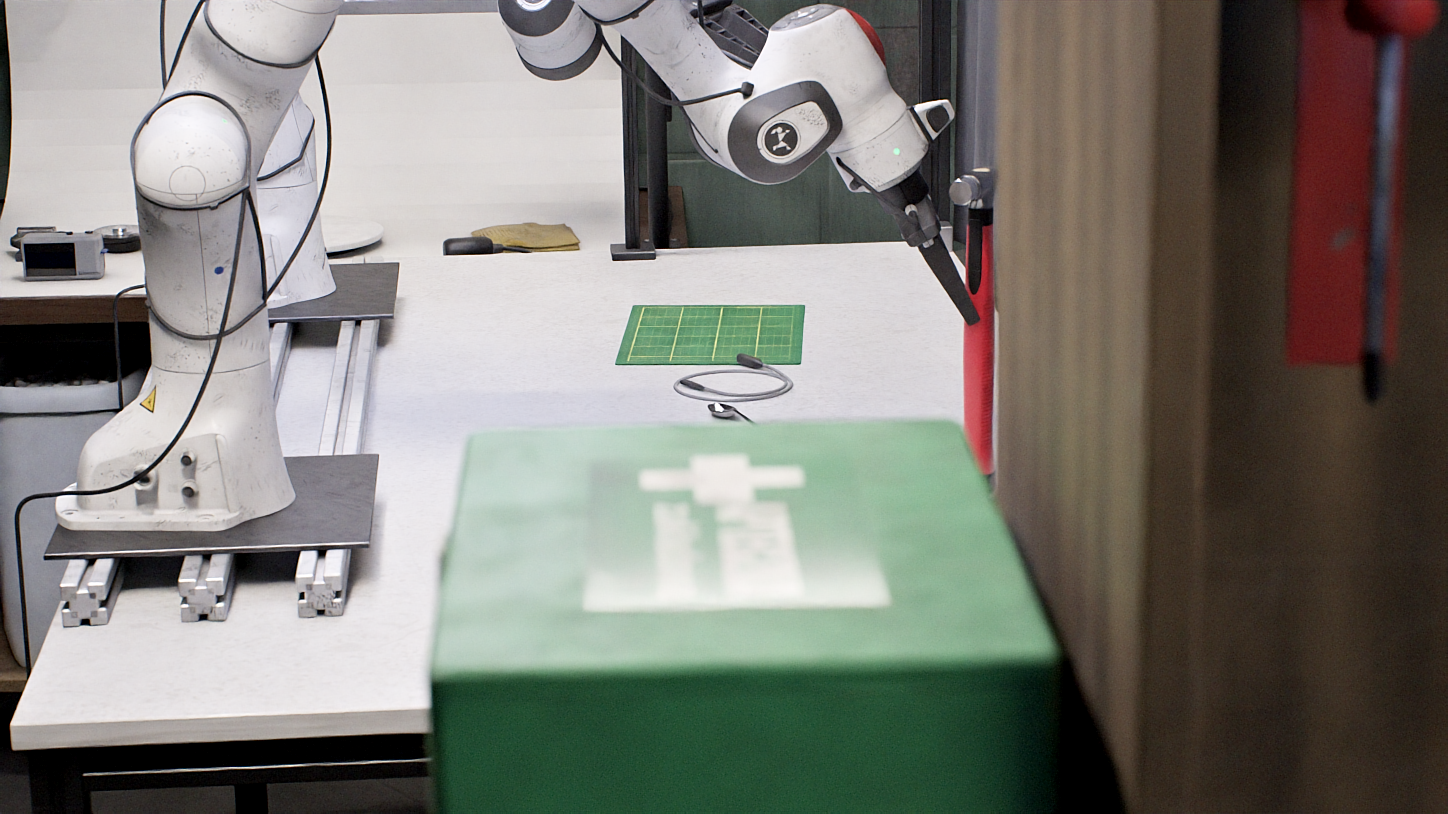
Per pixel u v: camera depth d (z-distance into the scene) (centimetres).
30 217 473.1
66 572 264.9
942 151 407.3
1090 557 83.5
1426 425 82.9
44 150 482.1
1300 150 80.7
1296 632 84.4
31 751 242.1
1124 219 76.5
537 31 326.1
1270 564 83.9
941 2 401.9
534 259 406.3
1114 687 79.8
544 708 78.7
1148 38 72.4
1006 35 99.4
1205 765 85.4
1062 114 87.0
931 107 288.0
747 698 78.8
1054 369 89.8
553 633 81.1
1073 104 84.8
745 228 502.2
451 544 89.0
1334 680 84.9
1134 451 75.8
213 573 264.0
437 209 475.0
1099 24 79.8
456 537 89.5
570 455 97.9
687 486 94.2
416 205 476.2
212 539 271.7
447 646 80.2
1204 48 71.6
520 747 79.0
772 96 278.7
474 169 481.9
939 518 90.7
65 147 482.4
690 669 78.6
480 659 79.2
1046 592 92.7
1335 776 85.7
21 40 481.7
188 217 263.7
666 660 78.9
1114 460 79.0
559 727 78.8
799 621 81.8
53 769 243.7
